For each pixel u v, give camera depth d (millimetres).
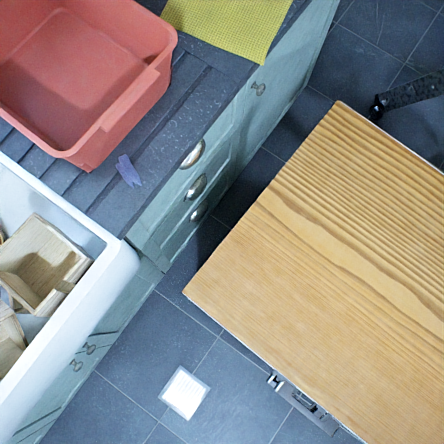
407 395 806
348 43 1917
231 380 1550
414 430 789
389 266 870
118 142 778
